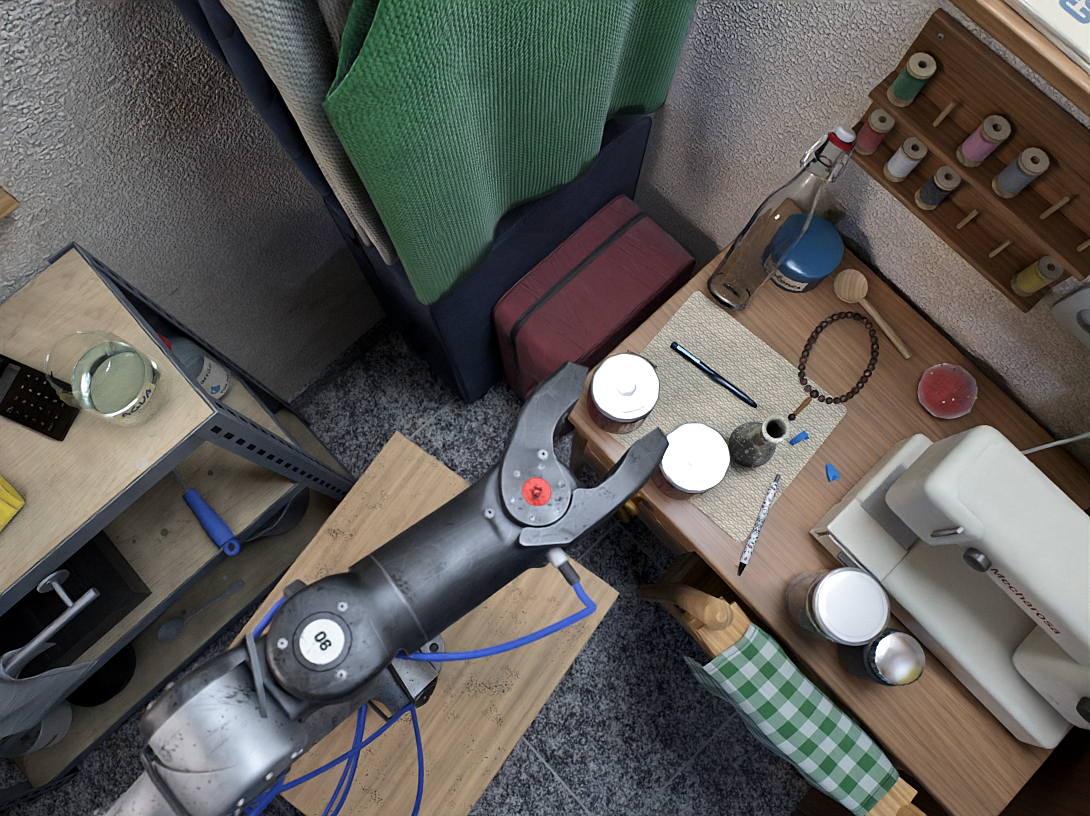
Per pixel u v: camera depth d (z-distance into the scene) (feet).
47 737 4.919
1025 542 2.470
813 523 3.363
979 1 1.817
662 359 3.514
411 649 1.515
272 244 4.121
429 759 3.127
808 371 3.516
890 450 3.347
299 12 1.938
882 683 2.935
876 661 2.876
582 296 4.317
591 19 2.375
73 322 2.961
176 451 2.884
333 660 1.403
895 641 2.888
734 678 3.081
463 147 2.404
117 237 3.260
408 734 3.148
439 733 3.149
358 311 5.495
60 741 5.122
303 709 1.424
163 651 5.253
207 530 4.042
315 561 3.303
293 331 5.021
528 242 4.067
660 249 4.377
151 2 2.560
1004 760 3.145
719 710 5.479
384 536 3.327
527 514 1.553
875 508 3.128
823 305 3.587
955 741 3.162
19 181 2.708
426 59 1.922
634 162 4.323
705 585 4.241
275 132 2.599
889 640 2.890
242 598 5.333
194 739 1.334
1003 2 1.813
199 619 5.301
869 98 2.972
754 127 3.644
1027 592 2.517
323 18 2.005
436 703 3.175
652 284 4.329
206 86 2.998
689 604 3.381
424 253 2.742
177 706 1.346
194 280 3.866
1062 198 2.486
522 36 2.204
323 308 5.081
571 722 5.461
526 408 1.640
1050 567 2.452
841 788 2.993
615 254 4.376
